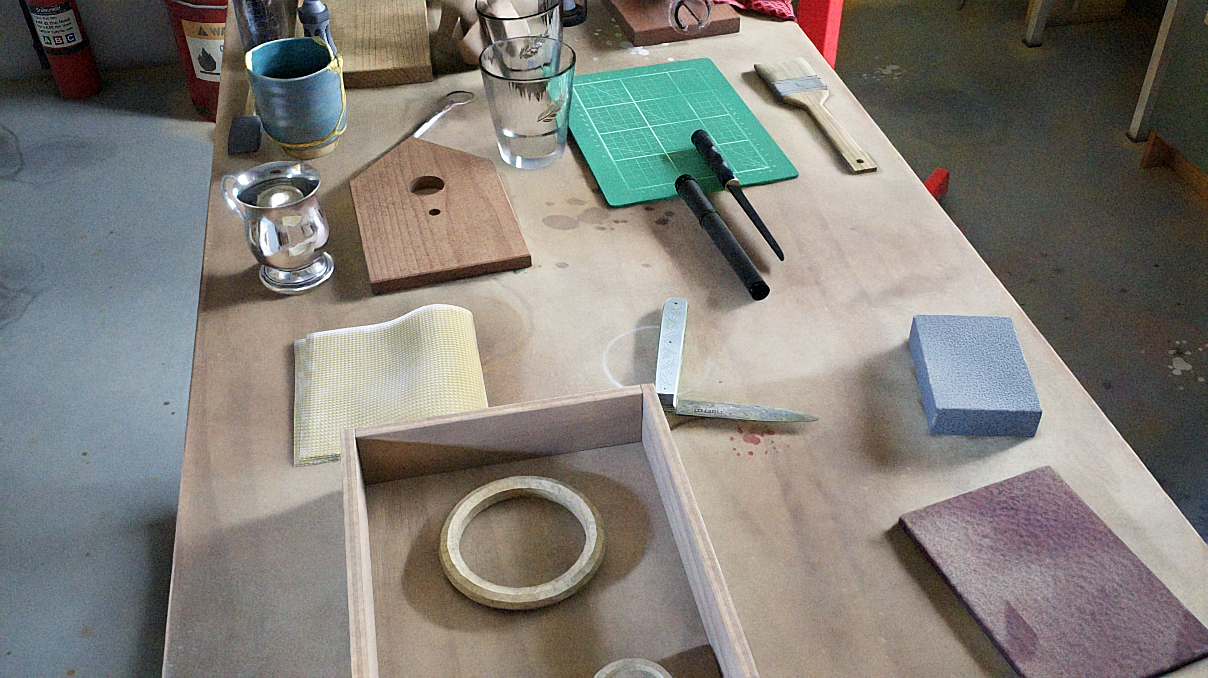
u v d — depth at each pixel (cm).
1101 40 313.2
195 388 80.5
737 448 75.6
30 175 263.9
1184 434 197.1
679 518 66.6
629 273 90.4
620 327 85.3
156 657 164.2
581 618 64.7
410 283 88.8
